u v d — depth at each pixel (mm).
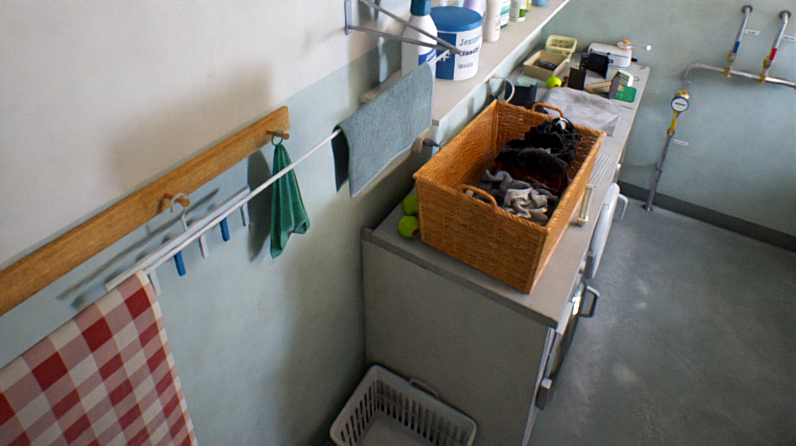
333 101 1265
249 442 1320
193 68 868
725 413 1902
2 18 604
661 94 2721
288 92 1105
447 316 1498
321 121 1242
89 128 732
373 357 1827
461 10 1498
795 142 2454
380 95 883
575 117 2162
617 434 1832
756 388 1990
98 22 705
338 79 1260
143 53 778
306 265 1347
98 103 735
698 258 2606
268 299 1233
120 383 520
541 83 2505
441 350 1581
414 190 1740
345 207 1453
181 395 609
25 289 694
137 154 813
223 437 1213
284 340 1344
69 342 465
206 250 926
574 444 1801
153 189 838
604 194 1717
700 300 2367
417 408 1738
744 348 2144
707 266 2557
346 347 1700
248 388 1253
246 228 1095
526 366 1391
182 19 824
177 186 881
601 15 2738
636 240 2726
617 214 2918
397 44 1480
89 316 481
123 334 508
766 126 2496
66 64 682
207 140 936
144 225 859
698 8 2463
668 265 2563
